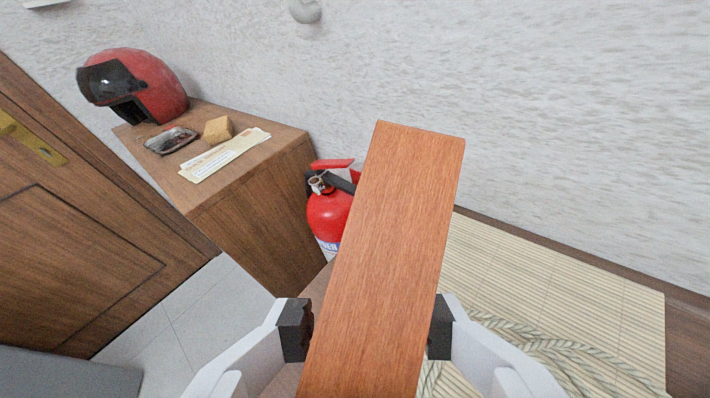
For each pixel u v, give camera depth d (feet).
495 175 1.075
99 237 3.348
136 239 3.707
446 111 1.029
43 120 2.589
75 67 2.623
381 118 1.302
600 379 0.709
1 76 2.299
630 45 0.595
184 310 4.133
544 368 0.190
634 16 0.564
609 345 0.778
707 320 0.788
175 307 4.210
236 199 1.558
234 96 2.414
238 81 2.138
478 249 1.108
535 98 0.793
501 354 0.206
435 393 0.773
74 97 2.696
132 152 2.164
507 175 1.037
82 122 2.812
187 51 2.451
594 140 0.764
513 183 1.043
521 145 0.919
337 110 1.501
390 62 1.051
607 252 0.970
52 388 2.480
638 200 0.790
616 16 0.580
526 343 0.786
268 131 1.935
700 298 0.833
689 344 0.754
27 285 2.975
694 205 0.708
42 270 3.029
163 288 4.321
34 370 2.403
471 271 1.040
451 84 0.942
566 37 0.658
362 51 1.108
